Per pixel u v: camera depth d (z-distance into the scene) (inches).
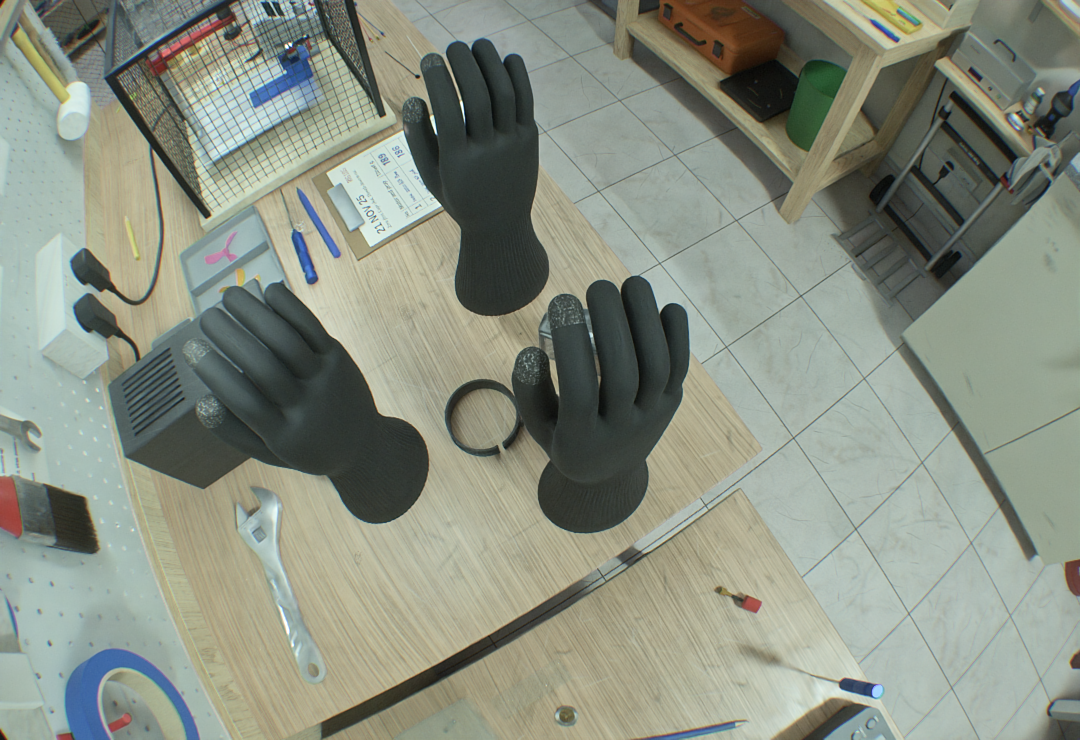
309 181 27.19
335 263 25.29
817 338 61.19
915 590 50.47
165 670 14.71
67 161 23.64
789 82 67.30
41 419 14.72
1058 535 43.83
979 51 39.58
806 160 57.65
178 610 17.87
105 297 24.17
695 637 23.75
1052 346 38.02
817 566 52.03
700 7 65.85
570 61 77.55
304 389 14.15
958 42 46.56
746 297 62.97
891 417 57.71
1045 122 39.66
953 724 44.09
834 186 69.52
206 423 12.79
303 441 14.27
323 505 21.28
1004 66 37.87
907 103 56.42
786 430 57.32
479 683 23.00
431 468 21.90
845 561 52.09
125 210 27.15
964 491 54.26
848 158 63.46
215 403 12.79
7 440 12.13
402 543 20.82
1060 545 43.80
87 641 11.65
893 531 53.01
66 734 8.25
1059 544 43.93
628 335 12.38
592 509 18.95
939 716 44.71
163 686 12.00
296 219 26.29
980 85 41.98
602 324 12.31
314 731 21.66
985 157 52.50
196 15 16.40
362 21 32.57
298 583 20.09
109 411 20.25
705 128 72.60
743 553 25.14
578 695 22.83
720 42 64.08
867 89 45.60
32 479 12.76
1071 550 42.20
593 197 67.82
